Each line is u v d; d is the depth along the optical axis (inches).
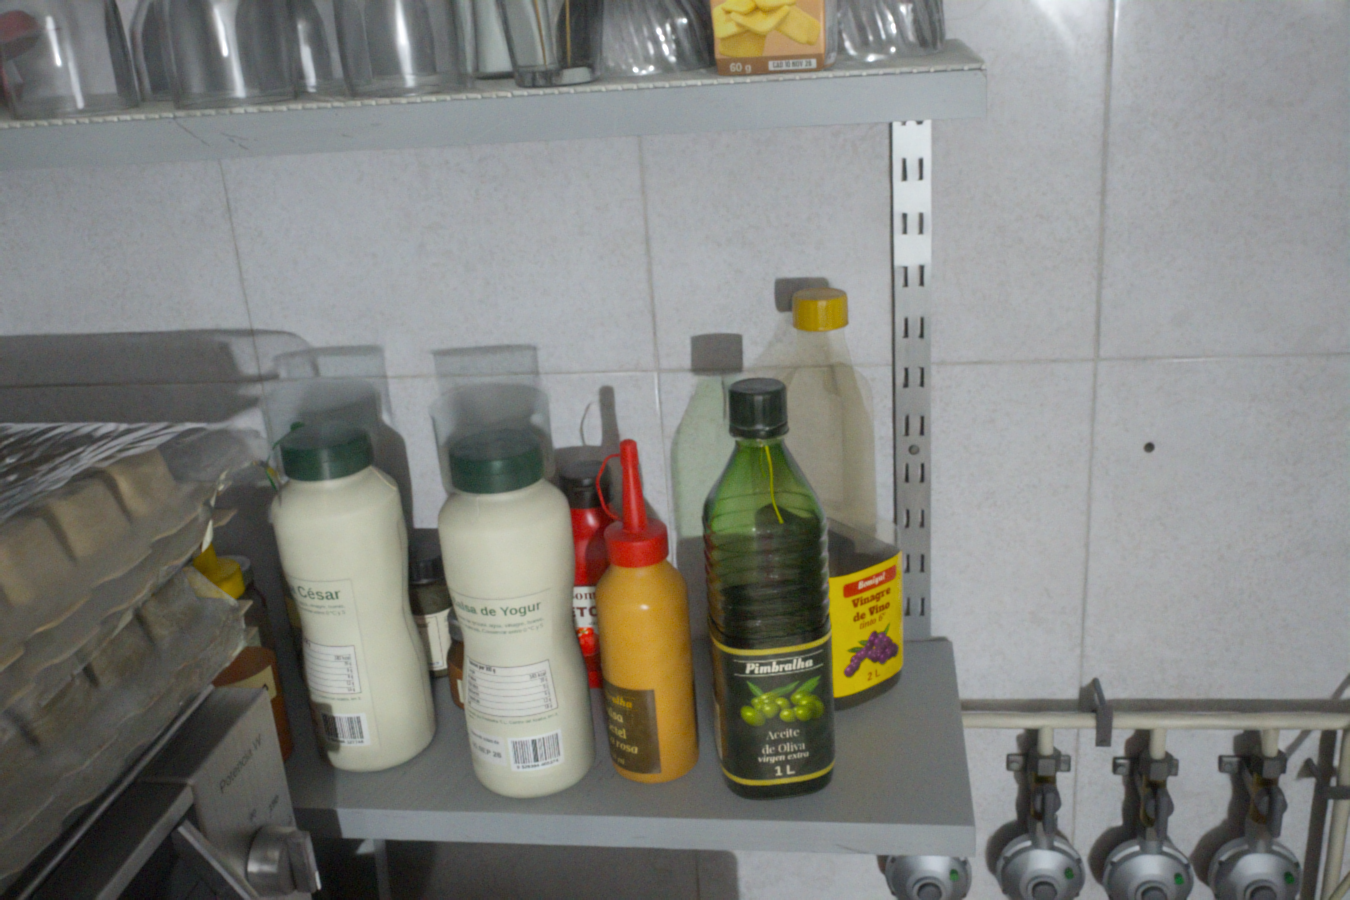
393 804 34.11
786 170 36.27
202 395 41.33
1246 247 35.30
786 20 25.95
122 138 28.24
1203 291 35.88
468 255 38.44
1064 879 40.91
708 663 39.95
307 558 33.19
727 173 36.52
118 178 39.08
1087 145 34.92
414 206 38.13
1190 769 41.30
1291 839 41.72
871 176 36.00
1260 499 37.79
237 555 40.87
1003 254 36.27
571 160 37.00
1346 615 38.71
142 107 30.49
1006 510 39.00
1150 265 35.82
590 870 46.03
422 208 38.12
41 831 21.76
